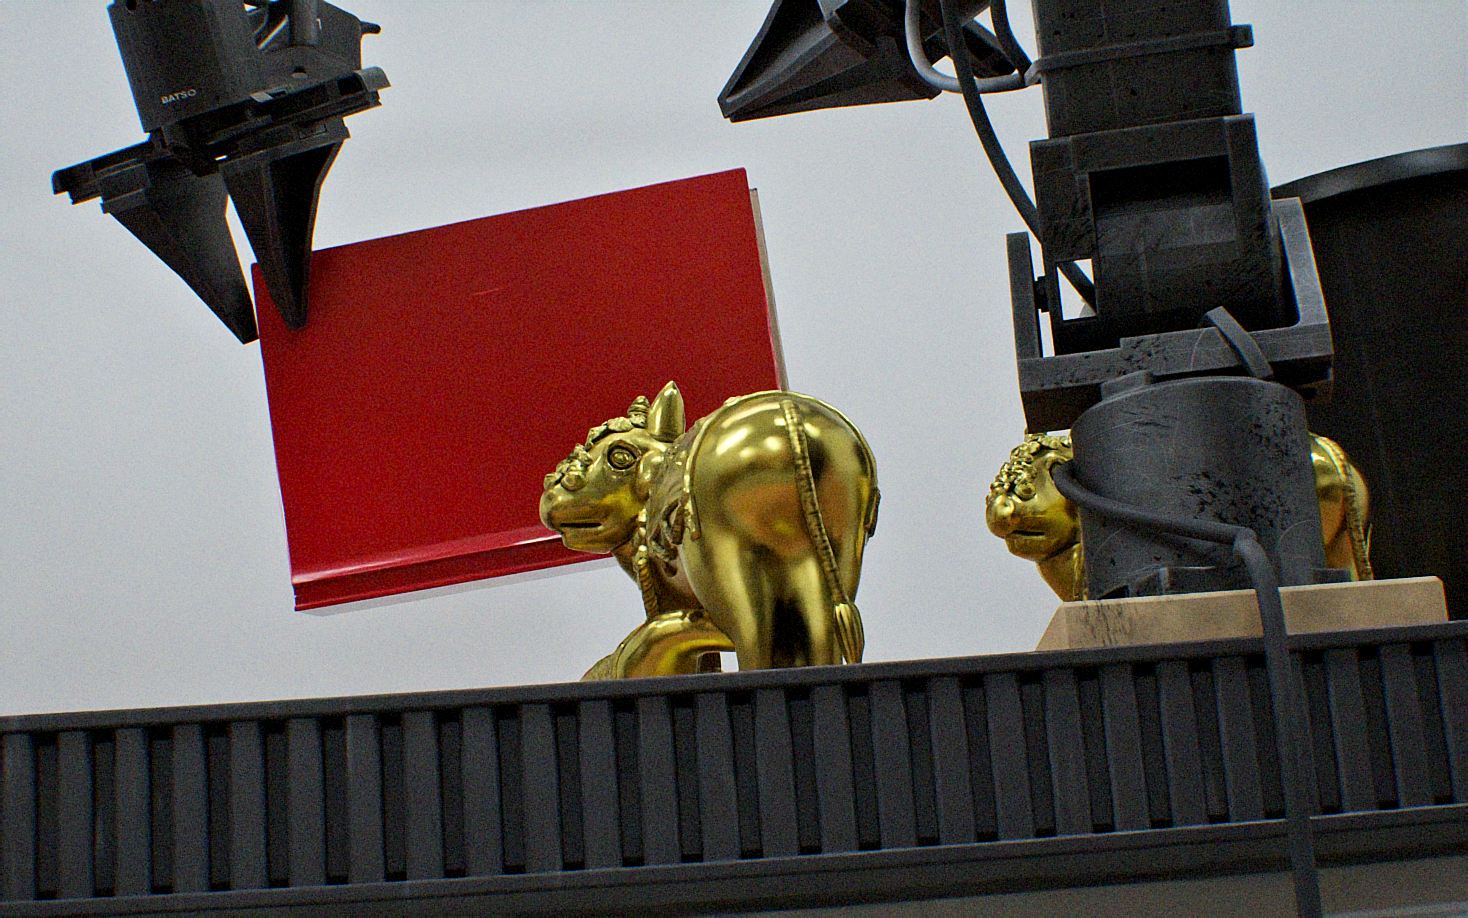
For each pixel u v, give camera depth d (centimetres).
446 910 54.8
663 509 76.6
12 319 149.7
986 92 76.3
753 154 153.9
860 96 102.1
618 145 153.9
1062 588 89.5
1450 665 55.1
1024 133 154.8
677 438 77.9
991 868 54.6
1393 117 155.7
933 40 101.6
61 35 155.4
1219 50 66.4
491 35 155.9
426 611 145.0
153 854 53.5
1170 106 66.6
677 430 85.2
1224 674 54.9
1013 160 154.2
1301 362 64.4
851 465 75.3
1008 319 151.1
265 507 146.6
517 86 154.9
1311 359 64.2
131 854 53.2
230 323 109.6
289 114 106.5
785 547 74.9
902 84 101.1
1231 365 64.3
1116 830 53.9
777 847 53.6
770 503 74.3
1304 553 62.6
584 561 106.8
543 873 53.2
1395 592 59.9
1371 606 59.8
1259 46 157.0
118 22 105.9
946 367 150.1
